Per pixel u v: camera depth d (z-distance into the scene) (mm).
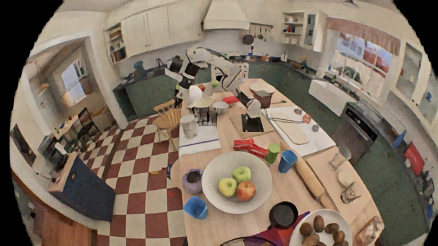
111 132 2278
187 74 455
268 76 2600
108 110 2304
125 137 2126
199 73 2222
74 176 611
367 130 994
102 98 2199
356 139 1197
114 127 2409
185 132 683
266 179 462
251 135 715
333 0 705
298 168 525
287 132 707
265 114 845
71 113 1882
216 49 2395
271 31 2239
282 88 2687
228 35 2198
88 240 720
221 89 1193
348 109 1236
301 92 2141
